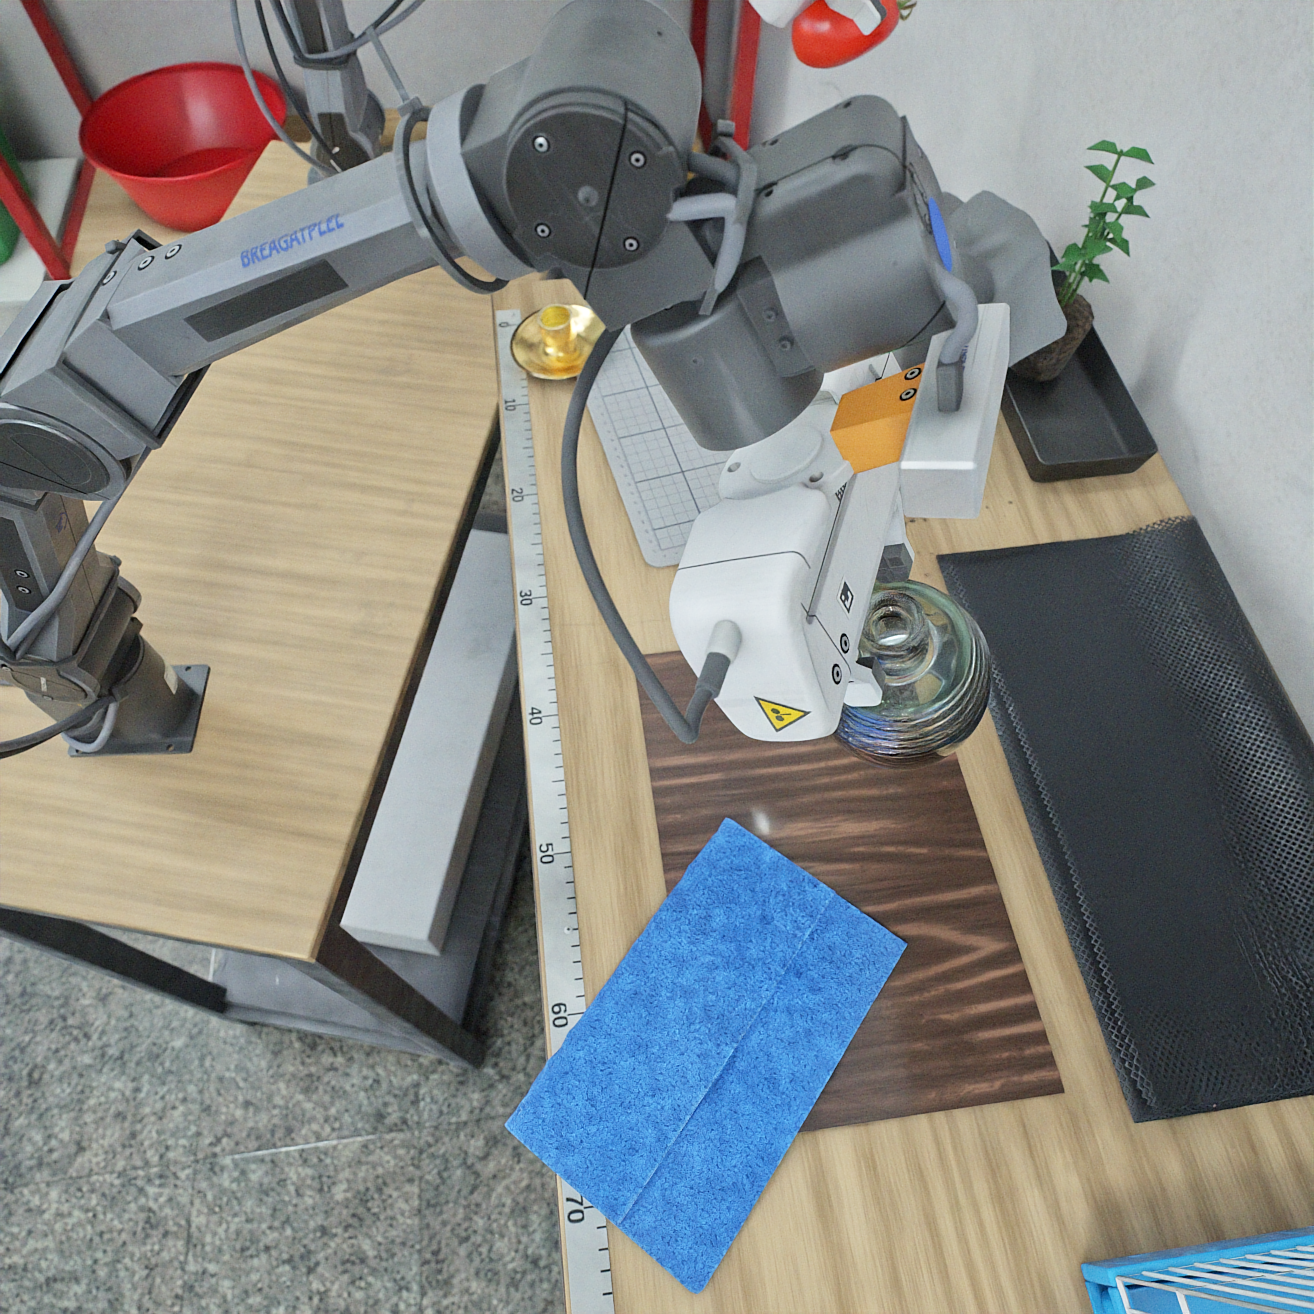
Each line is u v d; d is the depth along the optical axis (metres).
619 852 0.604
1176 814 0.613
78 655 0.590
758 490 0.370
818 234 0.279
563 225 0.279
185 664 0.763
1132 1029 0.548
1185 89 0.729
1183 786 0.622
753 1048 0.539
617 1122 0.519
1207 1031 0.551
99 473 0.397
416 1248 1.252
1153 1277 0.462
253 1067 1.362
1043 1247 0.498
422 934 1.212
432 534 0.830
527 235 0.283
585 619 0.692
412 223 0.292
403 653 0.769
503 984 1.422
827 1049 0.539
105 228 1.993
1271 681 0.660
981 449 0.300
